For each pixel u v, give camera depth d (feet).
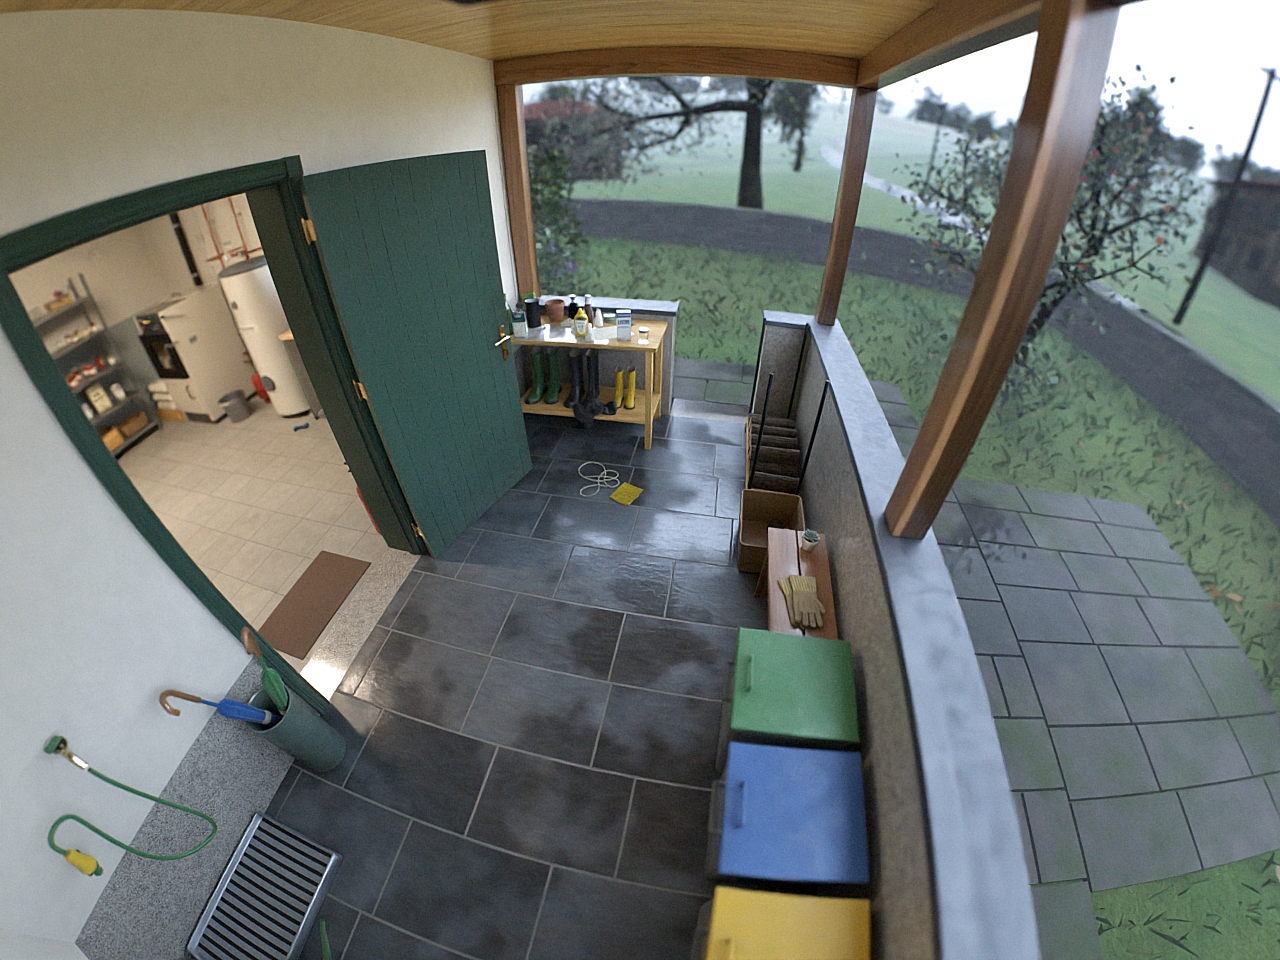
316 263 4.912
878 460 5.936
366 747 5.529
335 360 5.767
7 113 1.329
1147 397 15.192
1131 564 7.889
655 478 10.266
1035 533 8.808
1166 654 6.060
